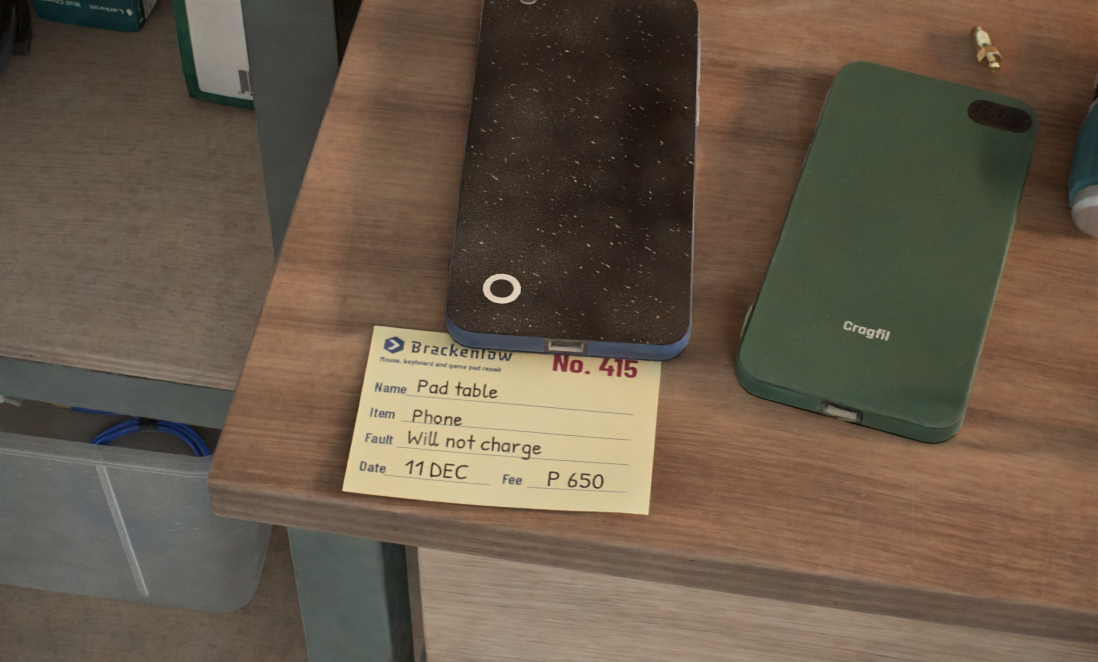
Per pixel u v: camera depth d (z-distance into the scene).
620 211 0.651
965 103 0.683
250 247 1.018
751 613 0.662
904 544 0.589
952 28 0.717
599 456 0.603
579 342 0.621
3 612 1.280
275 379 0.621
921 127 0.676
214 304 0.996
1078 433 0.613
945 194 0.658
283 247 0.653
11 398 1.369
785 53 0.708
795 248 0.643
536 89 0.682
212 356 0.978
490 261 0.637
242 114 1.073
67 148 1.057
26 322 0.988
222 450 0.605
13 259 1.012
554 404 0.615
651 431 0.610
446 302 0.629
